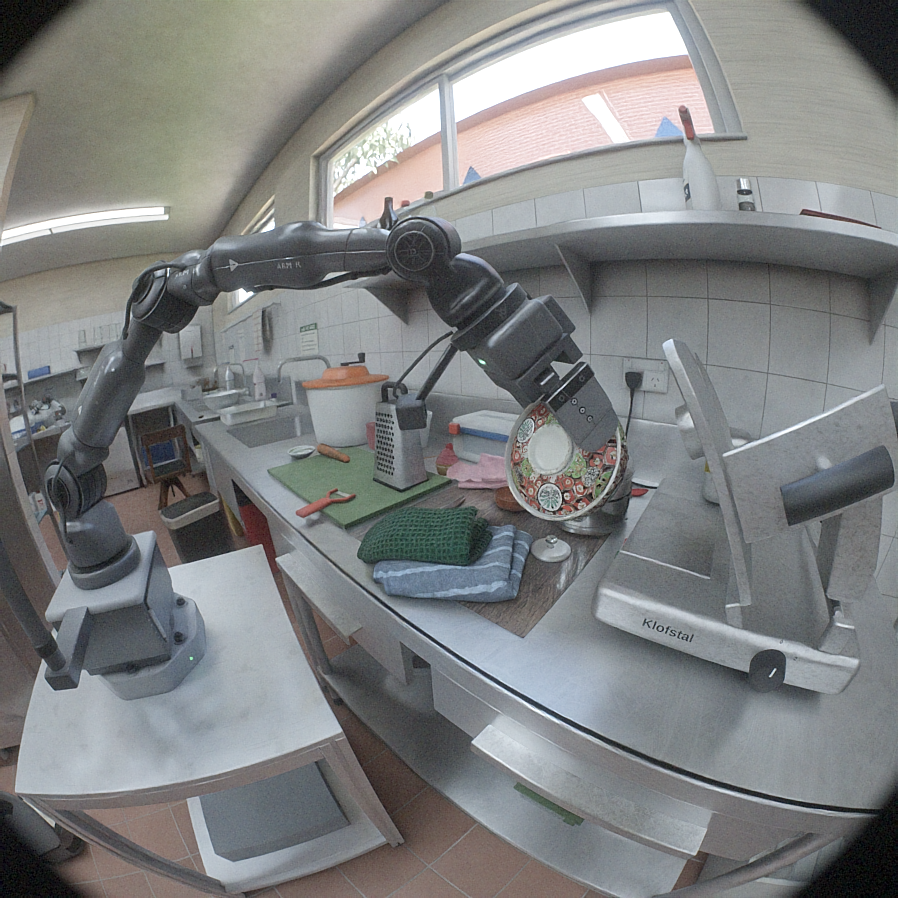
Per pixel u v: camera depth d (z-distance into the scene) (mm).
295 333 2017
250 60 846
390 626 432
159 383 3527
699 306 609
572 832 455
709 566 332
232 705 347
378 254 236
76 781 132
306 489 796
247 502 1660
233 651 446
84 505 307
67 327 2460
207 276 262
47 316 2216
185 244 3131
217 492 1810
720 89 375
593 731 236
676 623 281
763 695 203
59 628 220
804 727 140
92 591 299
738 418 601
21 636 475
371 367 1514
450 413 1217
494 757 293
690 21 295
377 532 533
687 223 400
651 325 704
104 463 2693
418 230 211
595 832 438
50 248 1692
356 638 555
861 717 99
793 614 221
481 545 496
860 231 186
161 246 2931
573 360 230
